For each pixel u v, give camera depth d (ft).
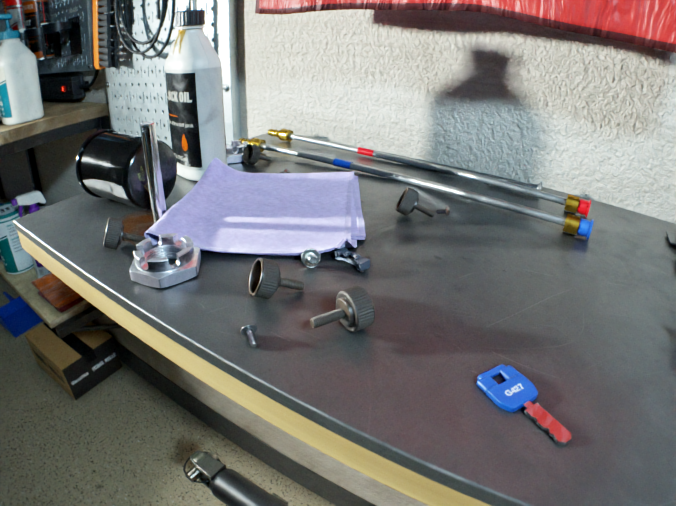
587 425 0.581
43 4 2.677
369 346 0.752
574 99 1.368
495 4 1.111
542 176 1.546
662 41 0.912
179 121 1.404
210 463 2.446
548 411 0.613
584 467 0.514
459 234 1.158
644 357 0.710
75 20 2.681
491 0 1.114
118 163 1.141
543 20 1.042
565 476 0.505
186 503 3.273
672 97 1.168
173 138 1.476
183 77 1.314
